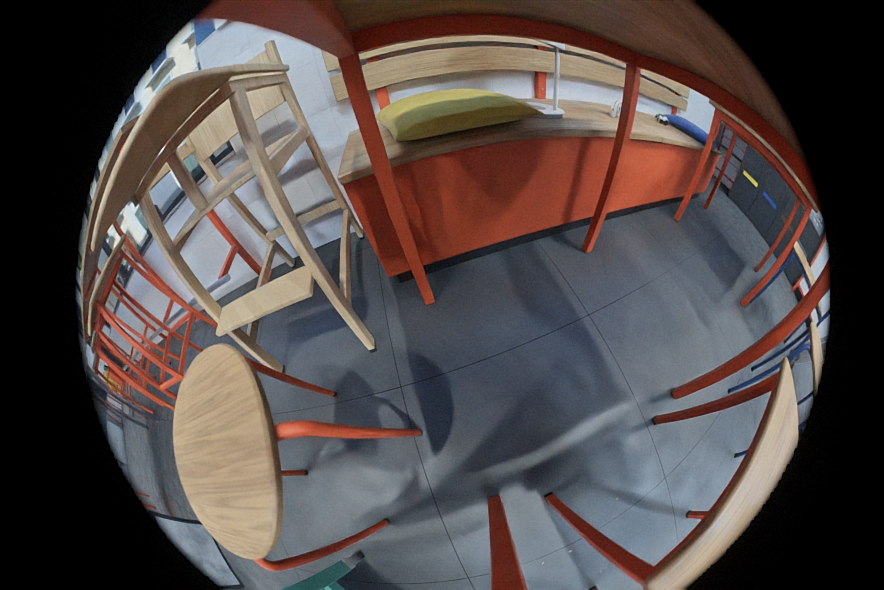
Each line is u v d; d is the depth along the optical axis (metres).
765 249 0.611
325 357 0.669
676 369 0.482
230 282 0.903
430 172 0.490
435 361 0.631
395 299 0.766
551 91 0.700
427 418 0.543
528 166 0.544
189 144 0.266
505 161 0.517
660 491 0.286
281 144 0.372
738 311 0.495
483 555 0.304
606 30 0.133
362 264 0.882
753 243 0.671
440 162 0.476
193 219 0.270
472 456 0.475
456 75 0.598
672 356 0.509
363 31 0.162
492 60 0.532
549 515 0.350
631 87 0.284
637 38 0.108
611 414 0.470
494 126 0.467
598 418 0.473
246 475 0.113
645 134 0.482
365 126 0.291
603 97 0.726
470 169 0.512
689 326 0.544
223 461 0.116
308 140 0.521
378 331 0.705
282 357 0.681
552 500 0.342
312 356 0.675
